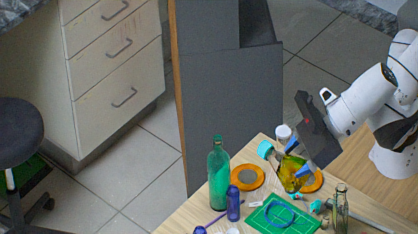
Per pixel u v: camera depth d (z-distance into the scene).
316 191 2.944
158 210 4.193
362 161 3.264
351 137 3.346
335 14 5.097
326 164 2.603
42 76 4.155
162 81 4.494
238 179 2.979
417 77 2.940
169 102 4.672
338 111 2.570
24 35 4.107
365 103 2.552
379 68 2.555
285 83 4.732
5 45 4.257
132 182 4.315
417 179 3.195
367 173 3.224
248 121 3.854
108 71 4.178
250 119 3.850
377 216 2.863
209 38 3.624
